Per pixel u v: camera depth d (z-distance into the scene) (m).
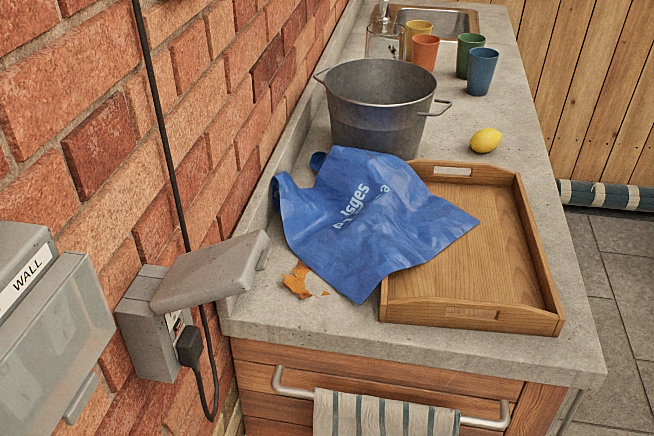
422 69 1.250
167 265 0.676
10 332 0.332
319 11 1.465
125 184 0.550
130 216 0.568
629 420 1.740
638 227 2.532
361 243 0.971
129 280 0.581
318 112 1.455
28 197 0.408
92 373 0.409
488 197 1.136
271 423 1.111
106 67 0.491
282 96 1.191
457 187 1.164
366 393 0.984
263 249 0.529
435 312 0.845
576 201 2.594
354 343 0.861
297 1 1.198
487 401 0.934
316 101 1.429
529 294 0.914
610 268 2.308
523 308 0.819
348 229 0.993
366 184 1.089
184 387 0.787
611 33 2.280
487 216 1.084
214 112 0.777
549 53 2.378
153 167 0.607
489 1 2.290
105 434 0.569
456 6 2.212
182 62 0.650
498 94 1.554
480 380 0.902
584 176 2.721
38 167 0.418
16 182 0.400
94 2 0.473
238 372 1.016
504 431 0.991
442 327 0.865
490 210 1.100
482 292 0.917
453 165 1.147
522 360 0.818
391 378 0.942
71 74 0.442
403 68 1.287
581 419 1.742
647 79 2.369
